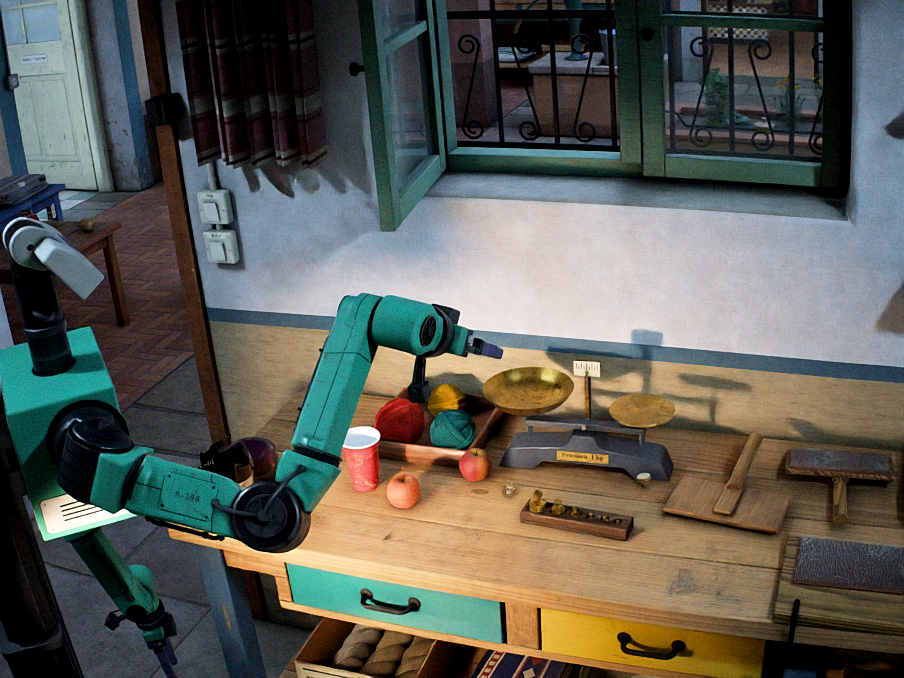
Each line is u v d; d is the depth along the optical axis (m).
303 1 2.016
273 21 2.024
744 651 1.702
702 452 2.090
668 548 1.816
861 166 1.828
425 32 2.139
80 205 7.046
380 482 2.097
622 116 2.109
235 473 1.997
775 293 2.000
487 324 2.269
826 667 2.322
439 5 2.200
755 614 1.629
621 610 1.703
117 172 7.212
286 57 2.079
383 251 2.287
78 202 7.126
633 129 2.112
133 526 3.428
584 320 2.181
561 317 2.197
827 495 1.905
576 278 2.147
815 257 1.938
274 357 2.522
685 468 2.044
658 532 1.862
